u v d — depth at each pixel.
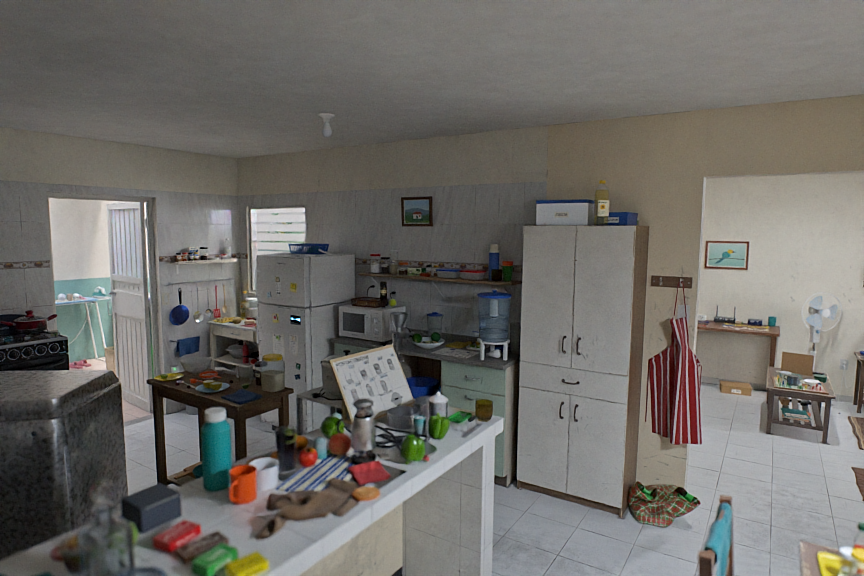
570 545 2.999
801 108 2.930
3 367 3.542
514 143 3.875
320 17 1.863
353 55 2.271
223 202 5.457
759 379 5.998
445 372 3.817
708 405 5.457
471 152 4.071
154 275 4.955
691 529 3.160
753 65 2.339
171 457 4.118
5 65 2.394
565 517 3.297
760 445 4.422
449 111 3.330
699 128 3.216
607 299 3.210
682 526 3.194
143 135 4.216
